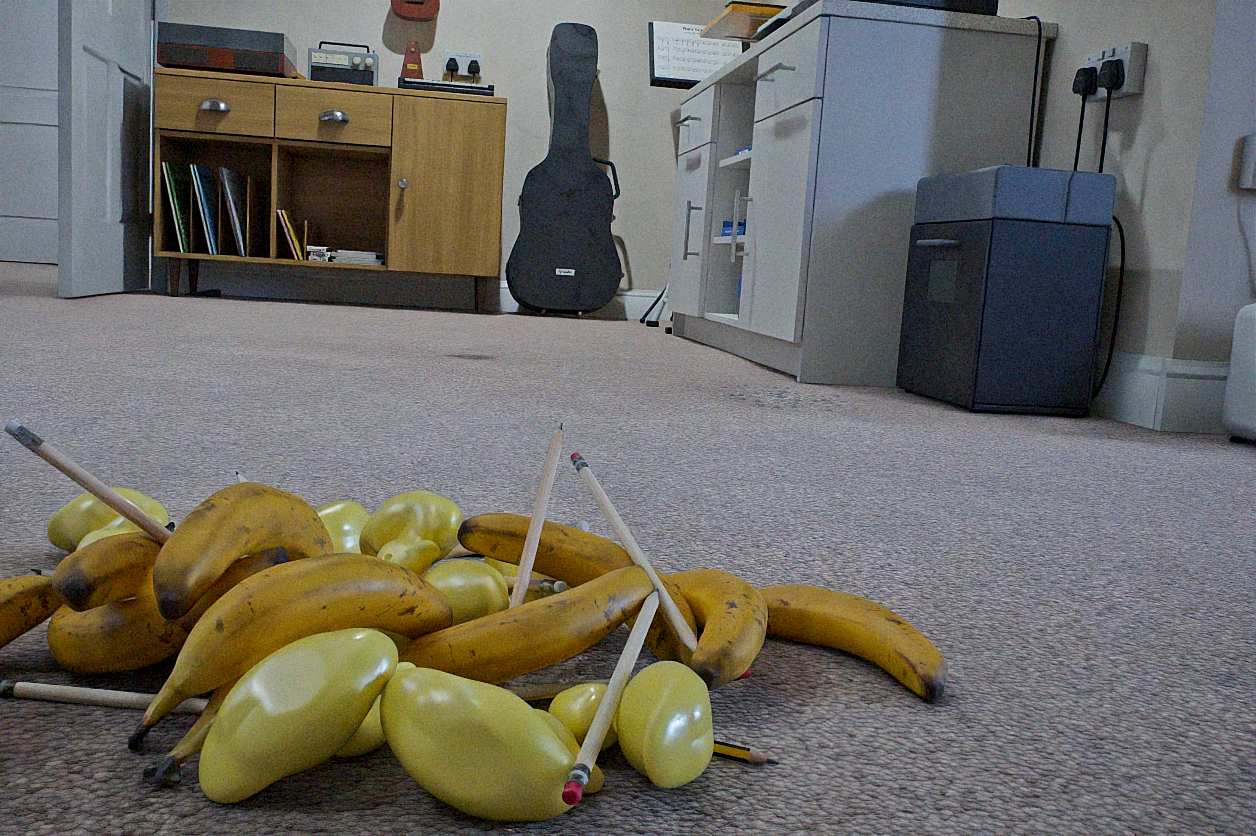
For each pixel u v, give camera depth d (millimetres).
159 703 473
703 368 2516
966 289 1993
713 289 3207
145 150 4231
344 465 1129
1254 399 1729
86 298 3594
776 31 2538
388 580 514
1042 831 458
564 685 545
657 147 4594
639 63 4536
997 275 1937
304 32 4327
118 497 545
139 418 1333
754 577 813
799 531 969
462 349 2599
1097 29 2162
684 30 4349
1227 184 1869
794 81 2392
